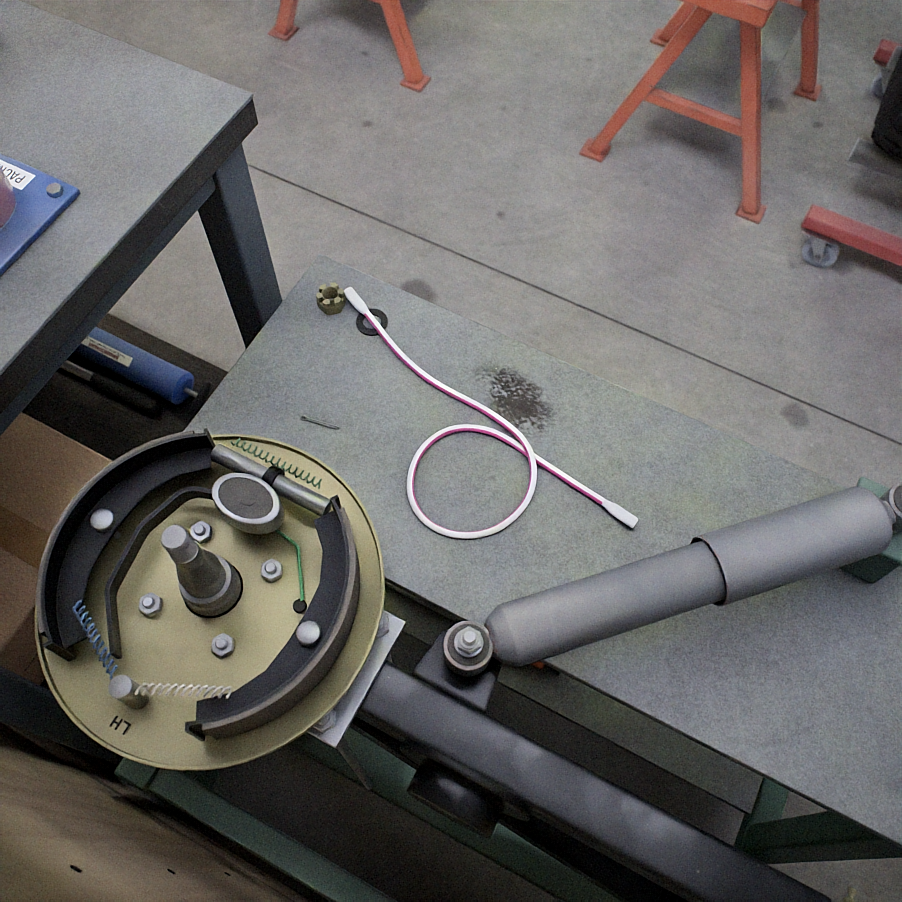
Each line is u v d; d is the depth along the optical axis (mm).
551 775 700
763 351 1814
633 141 2089
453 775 685
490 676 743
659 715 806
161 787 1165
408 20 2278
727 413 1742
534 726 1454
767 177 2044
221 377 1458
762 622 849
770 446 1709
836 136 2113
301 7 2294
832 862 1365
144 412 1424
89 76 872
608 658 829
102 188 802
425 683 732
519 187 2012
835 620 851
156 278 1870
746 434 1721
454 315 1011
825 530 742
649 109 2141
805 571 744
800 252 1940
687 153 2074
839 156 2081
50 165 814
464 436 938
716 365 1795
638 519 897
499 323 1833
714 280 1898
